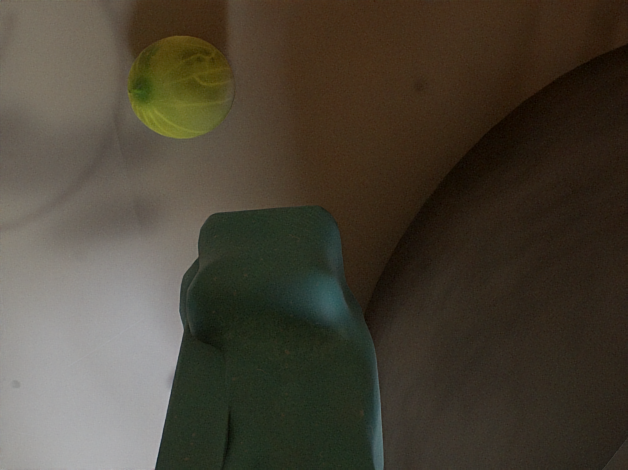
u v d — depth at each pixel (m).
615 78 0.147
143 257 0.179
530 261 0.113
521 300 0.108
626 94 0.133
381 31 0.173
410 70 0.179
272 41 0.167
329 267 0.074
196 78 0.145
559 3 0.182
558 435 0.081
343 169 0.184
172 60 0.144
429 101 0.183
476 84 0.185
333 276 0.073
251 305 0.072
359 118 0.180
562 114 0.150
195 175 0.174
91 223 0.172
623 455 0.066
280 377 0.070
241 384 0.068
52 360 0.183
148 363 0.190
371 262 0.196
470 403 0.105
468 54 0.181
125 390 0.192
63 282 0.176
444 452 0.105
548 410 0.086
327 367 0.071
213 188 0.177
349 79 0.175
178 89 0.144
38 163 0.164
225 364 0.071
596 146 0.123
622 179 0.106
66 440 0.193
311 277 0.072
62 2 0.152
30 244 0.170
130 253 0.178
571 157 0.127
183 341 0.075
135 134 0.167
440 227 0.161
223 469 0.061
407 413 0.127
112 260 0.177
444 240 0.154
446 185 0.177
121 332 0.185
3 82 0.155
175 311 0.187
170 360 0.192
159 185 0.173
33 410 0.187
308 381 0.070
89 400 0.190
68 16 0.153
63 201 0.168
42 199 0.167
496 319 0.112
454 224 0.154
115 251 0.176
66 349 0.183
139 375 0.191
